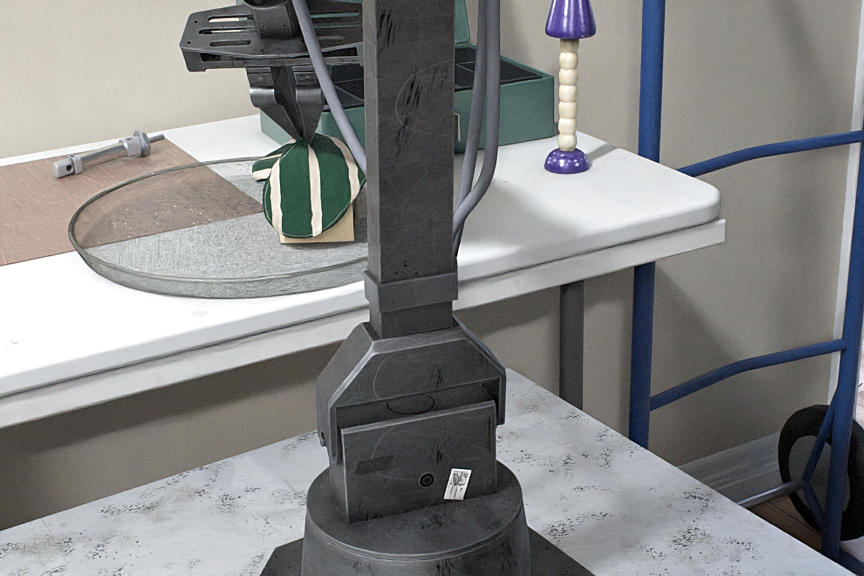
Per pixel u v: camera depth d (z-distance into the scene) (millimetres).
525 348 1861
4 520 1567
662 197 1238
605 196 1245
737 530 906
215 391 1649
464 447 782
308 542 789
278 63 1054
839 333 2145
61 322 1024
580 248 1170
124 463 1620
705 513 926
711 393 2065
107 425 1593
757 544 891
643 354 1673
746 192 1969
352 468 762
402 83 679
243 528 927
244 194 1275
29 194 1294
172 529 928
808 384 2165
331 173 1120
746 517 920
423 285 732
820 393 2186
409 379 751
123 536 922
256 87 1071
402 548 751
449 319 749
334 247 1148
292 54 1029
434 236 724
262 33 1042
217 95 1530
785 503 2153
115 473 1618
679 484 961
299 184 1119
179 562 892
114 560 896
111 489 1622
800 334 2119
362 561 753
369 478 768
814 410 2020
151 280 1094
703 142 1899
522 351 1860
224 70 1524
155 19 1468
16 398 968
